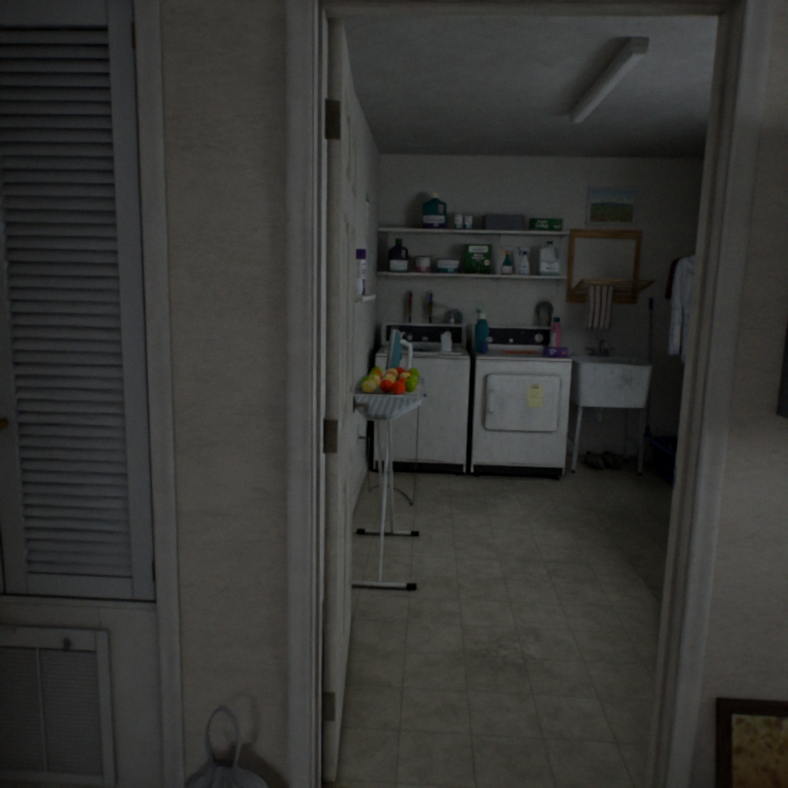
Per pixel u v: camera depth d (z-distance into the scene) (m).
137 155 1.508
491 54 2.980
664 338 5.473
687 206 5.296
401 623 2.794
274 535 1.633
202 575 1.660
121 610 1.692
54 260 1.562
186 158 1.498
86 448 1.648
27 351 1.615
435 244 5.451
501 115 4.050
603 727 2.164
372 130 4.534
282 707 1.708
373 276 5.162
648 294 5.423
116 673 1.722
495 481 4.841
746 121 1.412
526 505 4.329
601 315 5.179
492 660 2.535
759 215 1.451
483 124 4.289
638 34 2.704
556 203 5.347
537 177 5.322
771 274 1.469
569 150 5.046
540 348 5.296
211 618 1.678
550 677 2.434
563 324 5.499
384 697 2.294
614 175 5.288
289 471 1.589
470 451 5.069
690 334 1.575
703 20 2.548
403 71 3.250
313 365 1.560
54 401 1.631
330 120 1.590
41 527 1.688
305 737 1.707
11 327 1.601
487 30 2.700
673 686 1.640
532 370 4.776
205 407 1.589
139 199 1.525
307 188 1.484
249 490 1.617
